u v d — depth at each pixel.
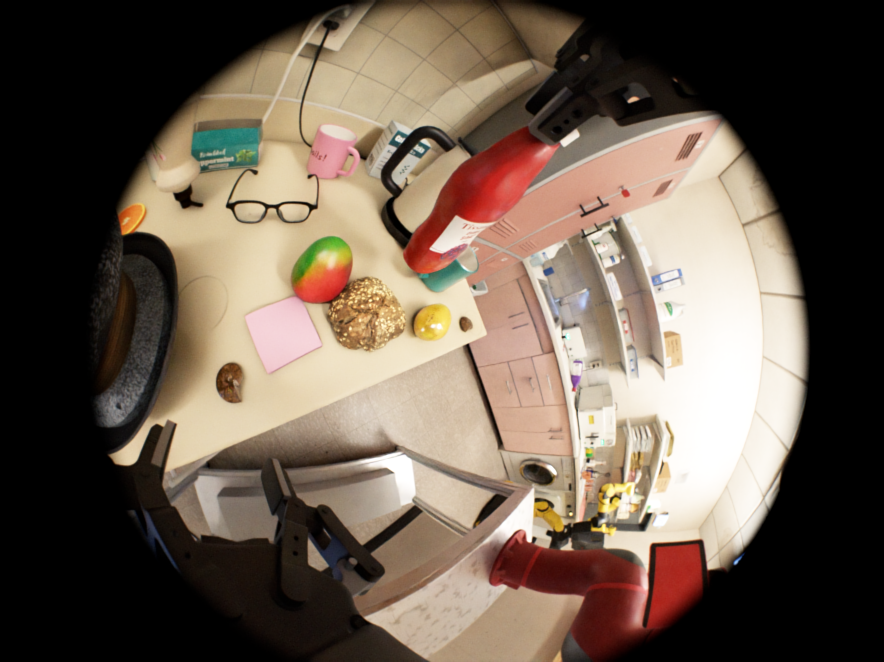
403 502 0.856
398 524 0.862
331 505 0.536
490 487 0.544
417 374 1.358
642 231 0.812
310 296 0.165
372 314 0.221
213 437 0.080
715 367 0.533
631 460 1.048
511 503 0.401
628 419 1.226
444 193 0.113
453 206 0.116
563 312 1.536
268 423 0.132
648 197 0.296
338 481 0.644
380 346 0.244
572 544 0.766
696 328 0.663
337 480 0.652
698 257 0.502
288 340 0.162
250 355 0.133
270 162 0.135
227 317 0.116
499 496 1.559
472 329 0.426
